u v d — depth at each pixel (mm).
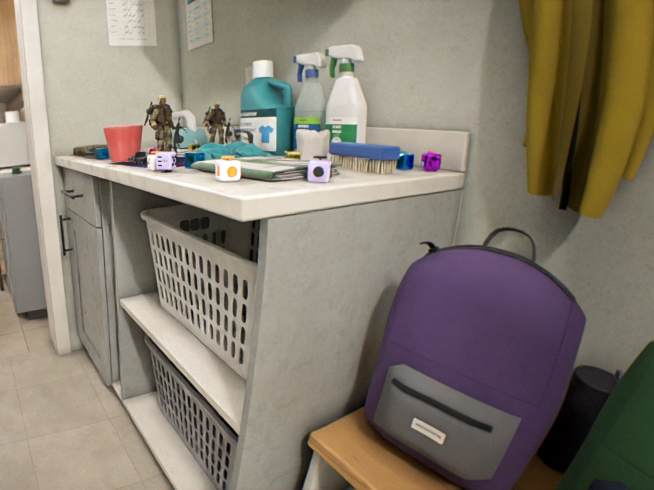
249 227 1133
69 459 1193
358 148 639
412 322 499
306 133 744
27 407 1459
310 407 642
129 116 1585
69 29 1416
